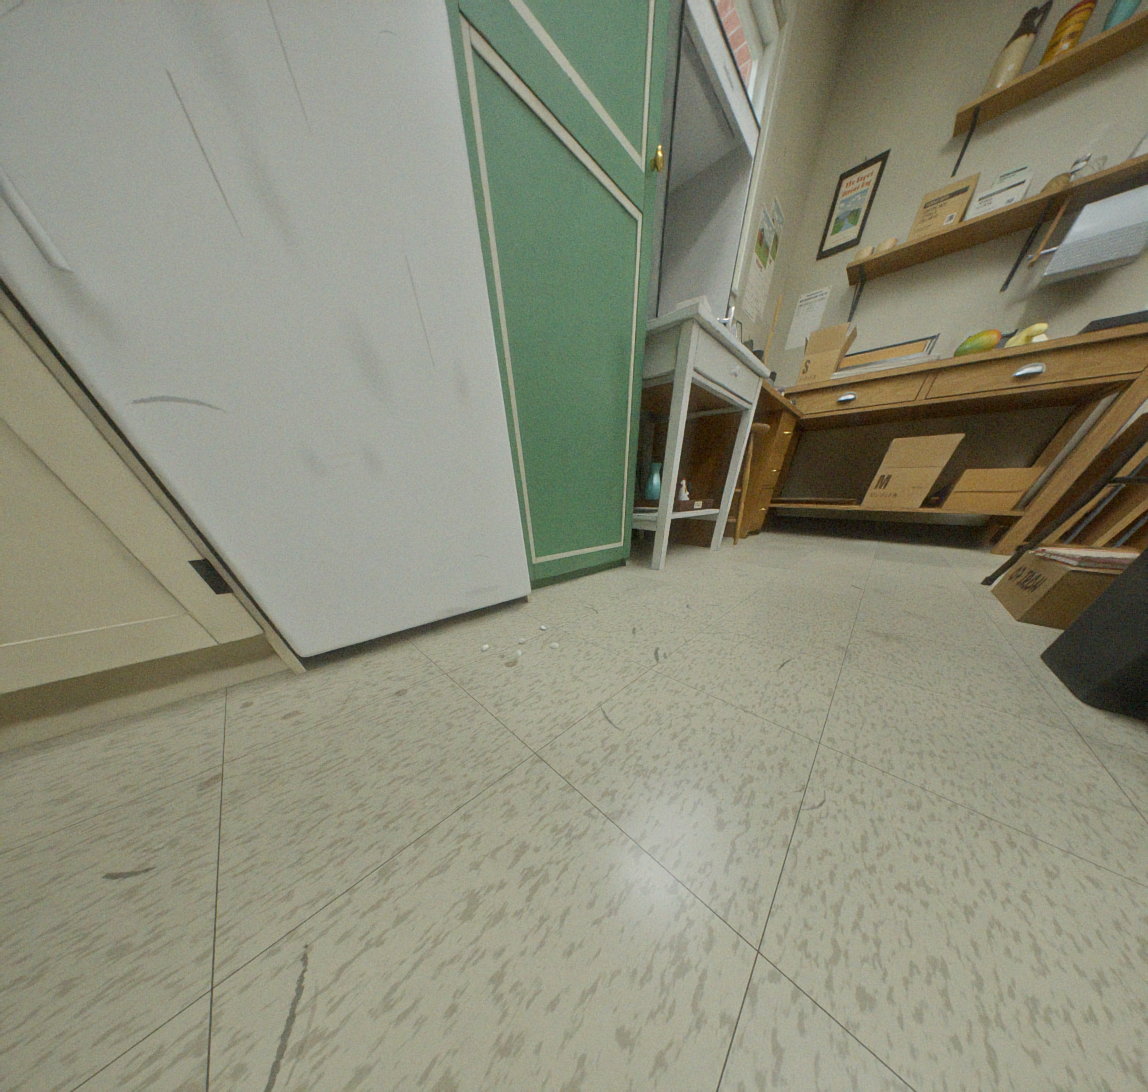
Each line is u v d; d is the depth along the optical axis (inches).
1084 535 63.80
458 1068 6.84
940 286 67.80
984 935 8.94
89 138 9.97
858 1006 7.70
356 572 20.23
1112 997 7.86
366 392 17.12
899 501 71.15
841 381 66.83
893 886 10.04
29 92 9.18
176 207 11.40
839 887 10.00
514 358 25.61
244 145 11.86
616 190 26.02
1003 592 36.43
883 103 63.01
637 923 9.14
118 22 9.63
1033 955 8.56
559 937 8.85
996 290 63.74
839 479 93.24
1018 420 68.65
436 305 17.80
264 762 14.42
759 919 9.25
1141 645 16.88
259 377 14.29
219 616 16.87
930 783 13.59
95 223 10.53
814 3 53.35
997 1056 7.03
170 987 7.92
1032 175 52.91
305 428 15.99
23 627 12.96
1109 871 10.47
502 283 22.91
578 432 33.34
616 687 20.05
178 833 11.44
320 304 14.73
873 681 20.86
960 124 57.71
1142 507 55.03
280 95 11.98
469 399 20.98
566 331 27.90
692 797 12.90
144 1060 6.91
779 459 75.94
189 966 8.27
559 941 8.77
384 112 13.87
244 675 20.22
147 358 12.15
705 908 9.48
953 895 9.82
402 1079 6.71
